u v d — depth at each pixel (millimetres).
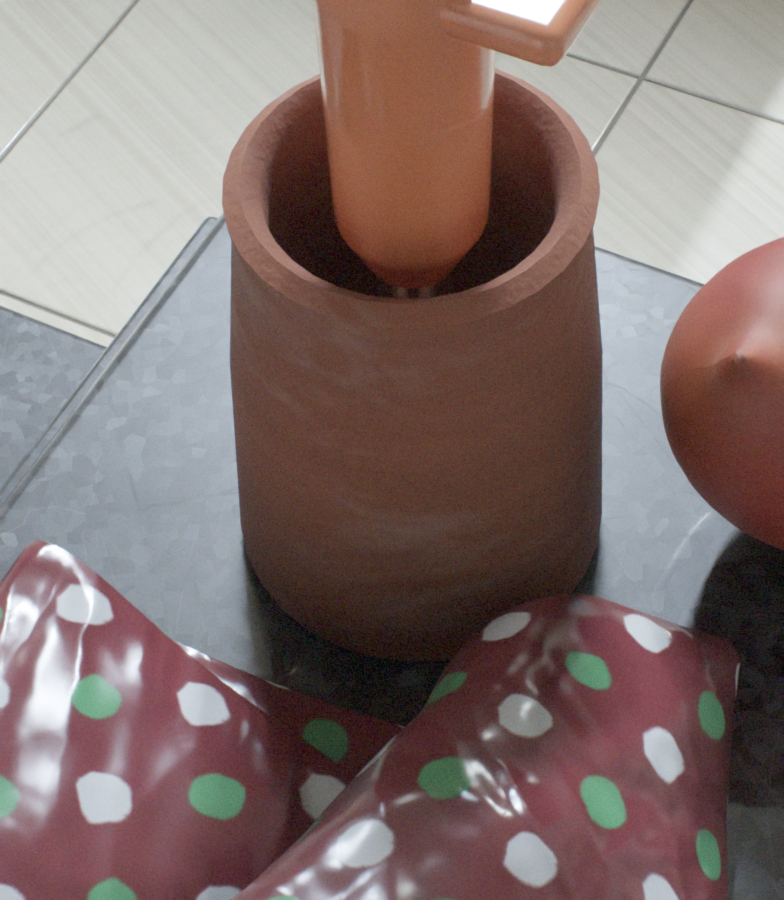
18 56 1783
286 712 387
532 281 342
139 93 1753
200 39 1790
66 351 585
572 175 355
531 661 362
